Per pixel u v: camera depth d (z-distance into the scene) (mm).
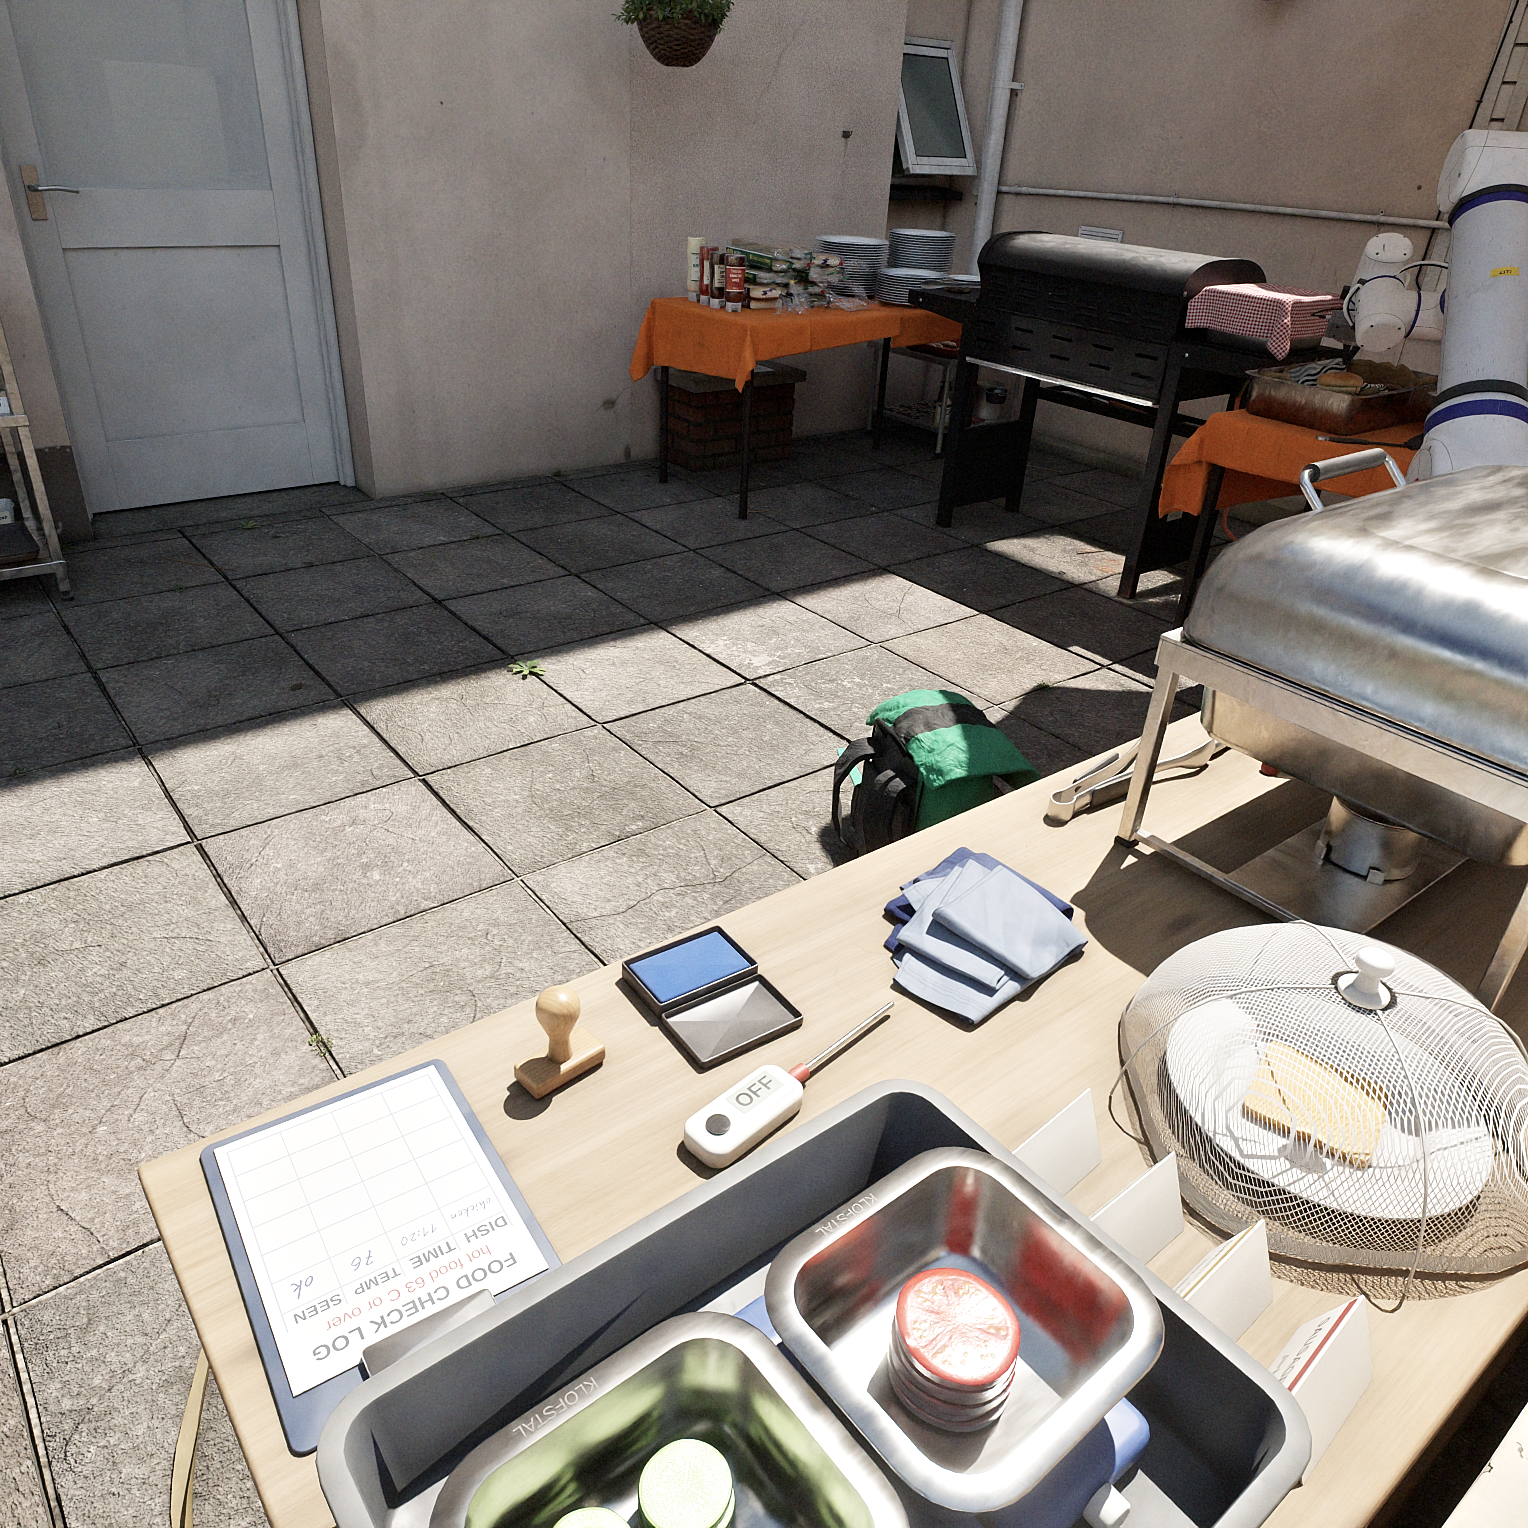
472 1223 708
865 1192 638
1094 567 4048
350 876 2221
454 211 4012
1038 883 1071
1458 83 3850
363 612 3345
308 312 4096
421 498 4312
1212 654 999
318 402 4247
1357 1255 718
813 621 3472
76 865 2203
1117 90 4800
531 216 4189
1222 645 990
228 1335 642
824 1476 517
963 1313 596
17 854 2223
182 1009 1878
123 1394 1325
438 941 2067
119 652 3024
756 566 3870
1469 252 1951
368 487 4303
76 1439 1279
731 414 4797
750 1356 550
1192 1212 752
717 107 4467
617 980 920
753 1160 676
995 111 5171
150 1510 1219
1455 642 849
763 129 4632
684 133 4427
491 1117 789
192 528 3885
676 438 4839
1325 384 2794
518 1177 747
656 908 2184
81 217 3572
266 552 3727
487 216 4090
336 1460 515
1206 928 1024
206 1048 1805
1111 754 1303
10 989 1898
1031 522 4472
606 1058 844
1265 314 3226
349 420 4271
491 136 3984
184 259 3803
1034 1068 859
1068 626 3550
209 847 2279
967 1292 607
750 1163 673
